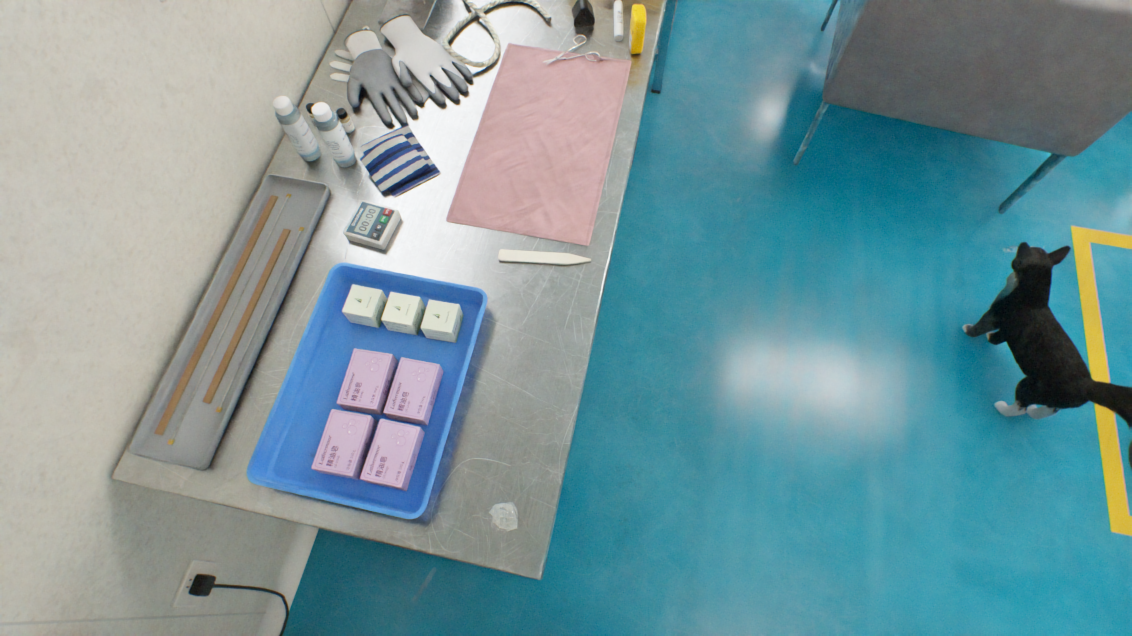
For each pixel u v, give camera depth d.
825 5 2.375
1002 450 1.679
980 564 1.563
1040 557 1.568
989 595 1.534
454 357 0.997
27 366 0.776
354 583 1.559
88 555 0.929
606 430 1.711
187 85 0.945
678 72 2.243
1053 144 1.682
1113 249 1.929
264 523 1.416
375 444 0.908
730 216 1.991
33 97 0.720
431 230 1.099
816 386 1.757
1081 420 1.710
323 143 1.181
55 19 0.728
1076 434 1.695
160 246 0.953
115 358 0.909
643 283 1.896
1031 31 1.438
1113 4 1.351
